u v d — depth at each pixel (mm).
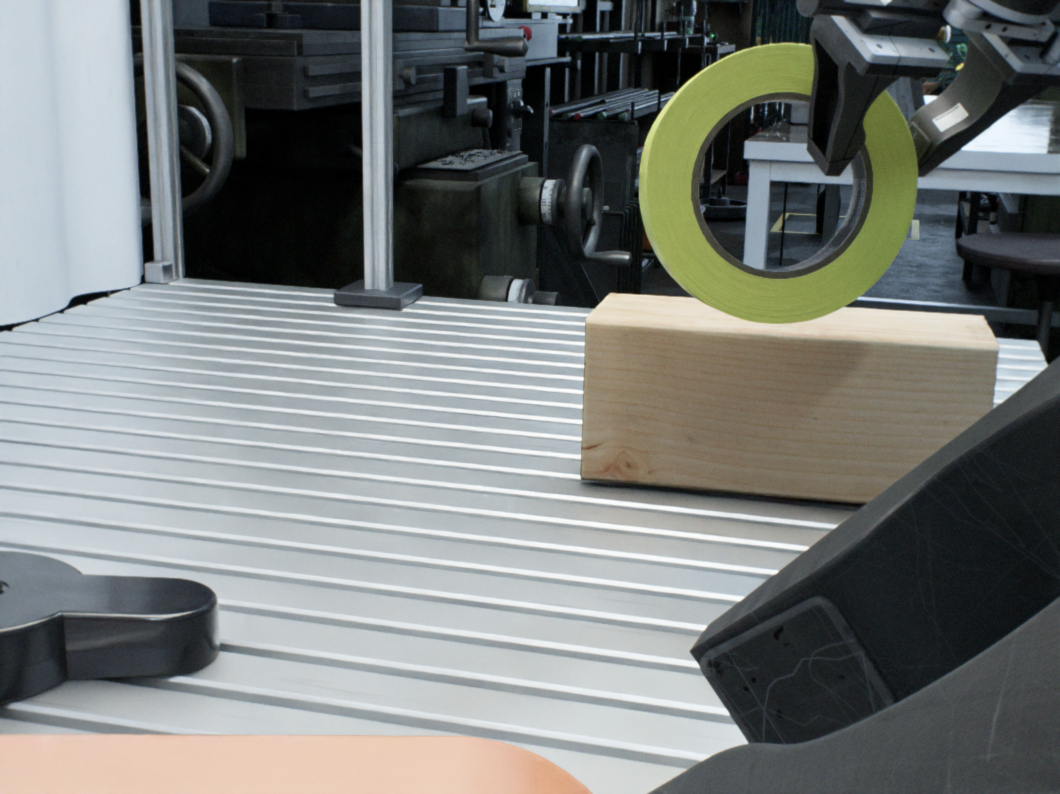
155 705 498
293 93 1420
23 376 929
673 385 716
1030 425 161
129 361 974
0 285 1068
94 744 238
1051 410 159
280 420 843
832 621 162
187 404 883
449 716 494
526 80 4116
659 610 586
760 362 704
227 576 611
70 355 987
